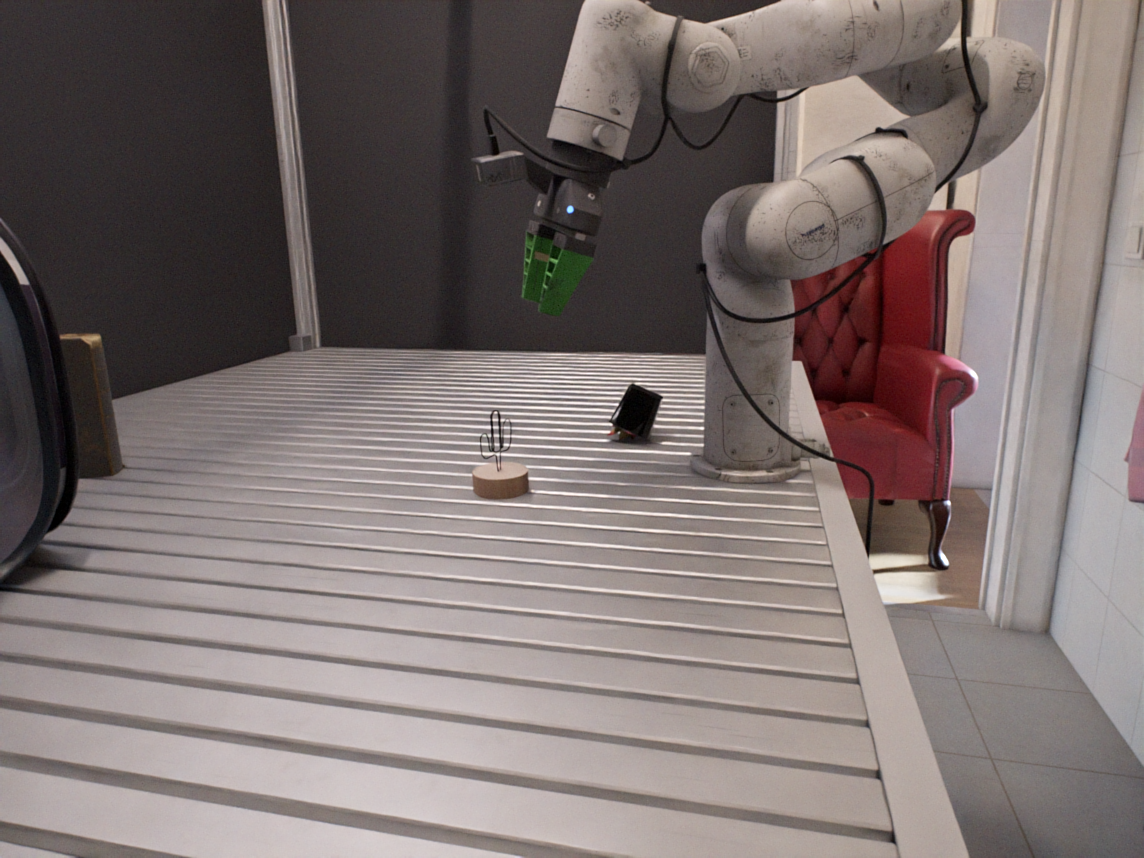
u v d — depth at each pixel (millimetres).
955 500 3117
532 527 722
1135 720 1630
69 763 411
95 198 1262
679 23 673
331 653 513
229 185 1581
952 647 2046
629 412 979
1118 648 1716
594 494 808
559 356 1673
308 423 1128
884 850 344
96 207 1264
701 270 838
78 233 1232
